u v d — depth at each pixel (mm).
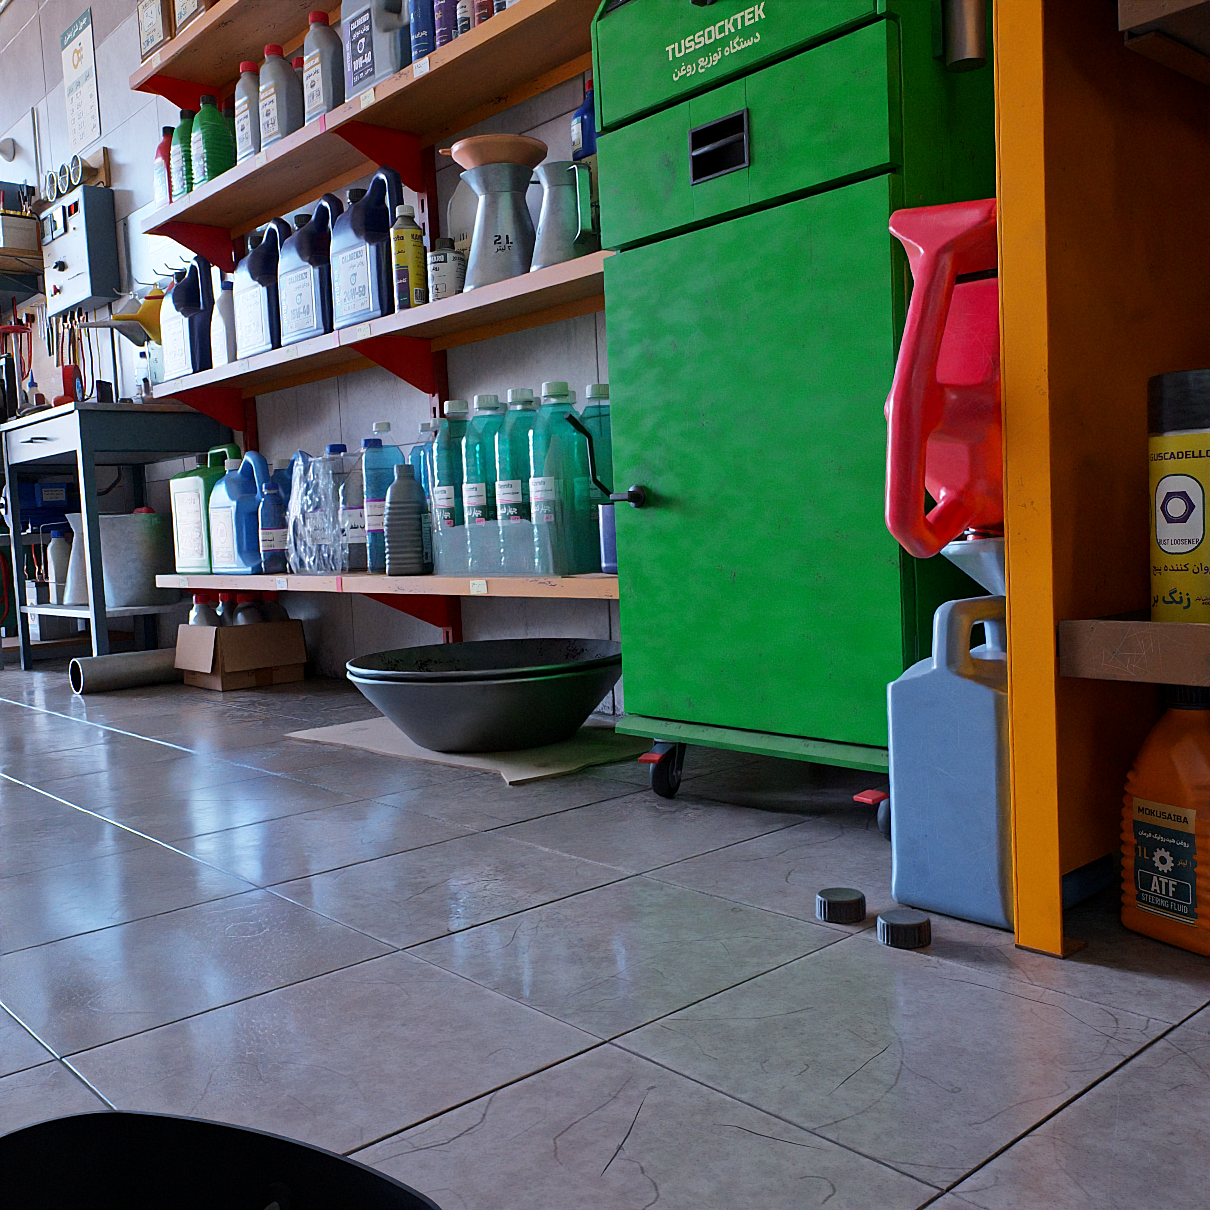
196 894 1292
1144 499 1163
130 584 3396
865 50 1266
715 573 1489
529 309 2340
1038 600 984
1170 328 1192
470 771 1870
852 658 1342
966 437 1053
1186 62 969
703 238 1458
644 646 1596
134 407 3285
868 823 1450
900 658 1294
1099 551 1105
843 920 1103
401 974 1030
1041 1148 708
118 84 3907
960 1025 878
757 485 1426
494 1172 710
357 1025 929
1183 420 933
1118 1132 722
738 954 1040
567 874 1299
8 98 4734
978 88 1361
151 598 3422
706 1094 792
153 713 2675
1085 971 967
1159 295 1174
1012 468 991
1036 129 953
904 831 1125
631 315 1563
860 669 1335
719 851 1359
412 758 1983
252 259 2785
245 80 2731
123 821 1649
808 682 1392
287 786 1824
